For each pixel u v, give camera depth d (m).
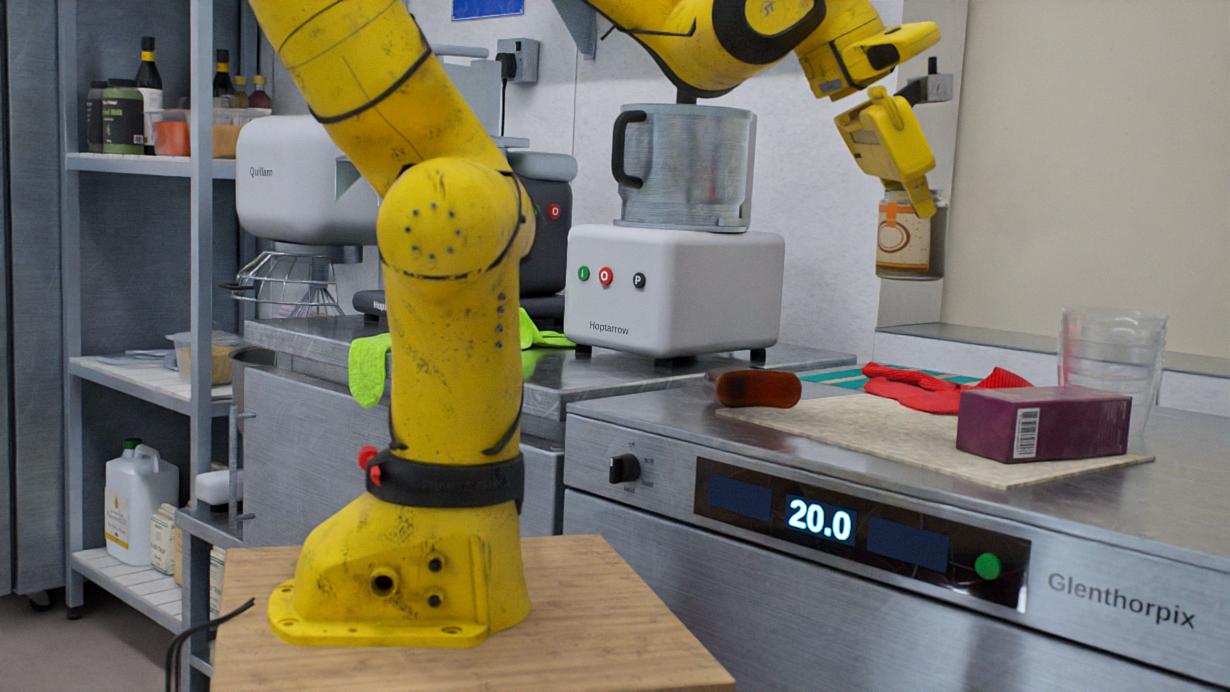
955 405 1.423
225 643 0.923
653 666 0.919
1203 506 1.039
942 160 1.955
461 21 2.553
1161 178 1.777
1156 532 0.946
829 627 1.143
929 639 1.067
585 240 1.689
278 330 1.846
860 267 1.891
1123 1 1.800
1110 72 1.819
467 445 0.954
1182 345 1.770
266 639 0.935
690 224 1.660
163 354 2.922
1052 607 0.983
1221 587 0.890
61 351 2.907
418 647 0.933
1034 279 1.923
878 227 1.187
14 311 2.817
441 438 0.951
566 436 1.385
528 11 2.402
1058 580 0.977
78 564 2.918
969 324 2.008
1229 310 1.722
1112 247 1.833
